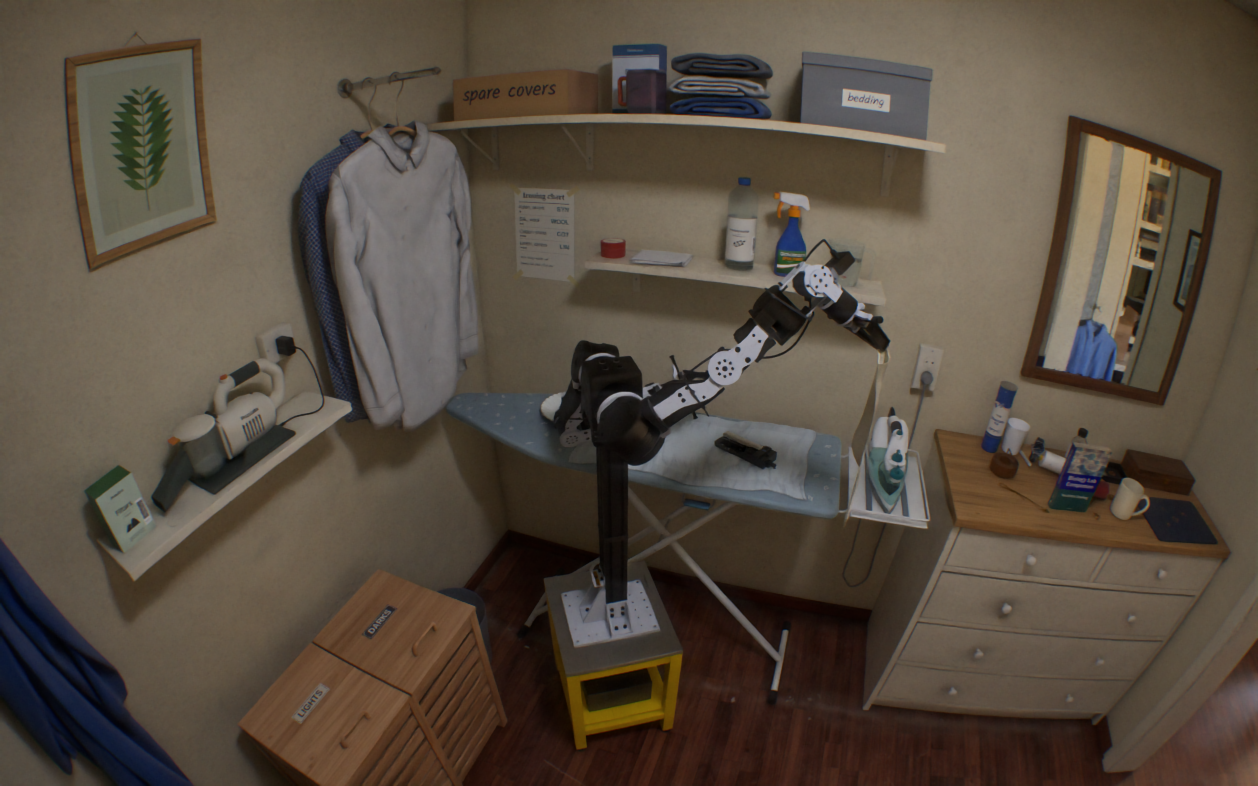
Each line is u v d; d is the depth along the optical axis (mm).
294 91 1010
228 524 1048
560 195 1682
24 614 478
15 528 536
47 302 583
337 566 1422
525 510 2349
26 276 533
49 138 508
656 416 1045
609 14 1379
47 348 596
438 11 1376
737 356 973
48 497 610
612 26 1394
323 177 1069
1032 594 1248
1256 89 715
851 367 1620
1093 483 1148
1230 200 917
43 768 480
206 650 970
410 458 1710
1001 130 1171
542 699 1745
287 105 1005
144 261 770
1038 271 1290
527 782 1456
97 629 693
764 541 2010
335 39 1068
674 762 1532
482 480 2171
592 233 1708
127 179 686
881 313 1517
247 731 936
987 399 1502
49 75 462
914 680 1521
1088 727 1364
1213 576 994
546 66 1506
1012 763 1337
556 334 1912
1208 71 791
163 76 685
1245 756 900
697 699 1750
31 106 451
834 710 1667
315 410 1160
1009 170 1209
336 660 1166
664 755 1556
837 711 1662
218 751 963
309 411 1156
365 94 1222
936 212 1338
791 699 1726
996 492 1302
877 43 1192
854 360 1607
